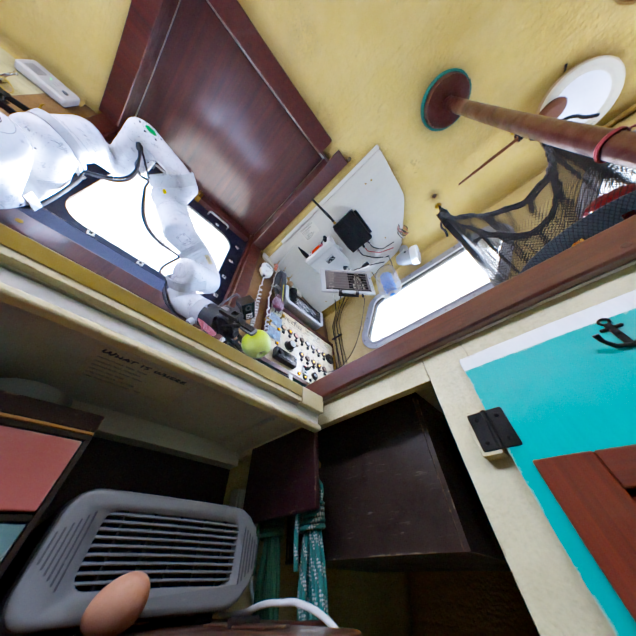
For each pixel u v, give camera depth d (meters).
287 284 1.332
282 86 0.929
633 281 0.333
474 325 0.414
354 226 1.173
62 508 0.325
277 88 0.932
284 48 0.897
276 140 1.121
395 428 0.539
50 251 0.316
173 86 1.016
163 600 0.325
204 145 1.136
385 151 1.057
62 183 0.607
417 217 1.171
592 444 0.271
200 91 1.023
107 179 0.645
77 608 0.284
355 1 0.836
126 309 0.345
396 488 0.480
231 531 0.406
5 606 0.265
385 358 0.498
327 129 1.029
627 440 0.259
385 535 0.456
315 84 0.951
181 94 1.030
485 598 0.834
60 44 0.880
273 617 0.440
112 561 0.323
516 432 0.313
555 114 0.902
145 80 0.986
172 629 0.304
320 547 0.445
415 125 1.002
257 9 0.846
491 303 0.410
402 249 1.248
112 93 0.951
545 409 0.306
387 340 1.166
